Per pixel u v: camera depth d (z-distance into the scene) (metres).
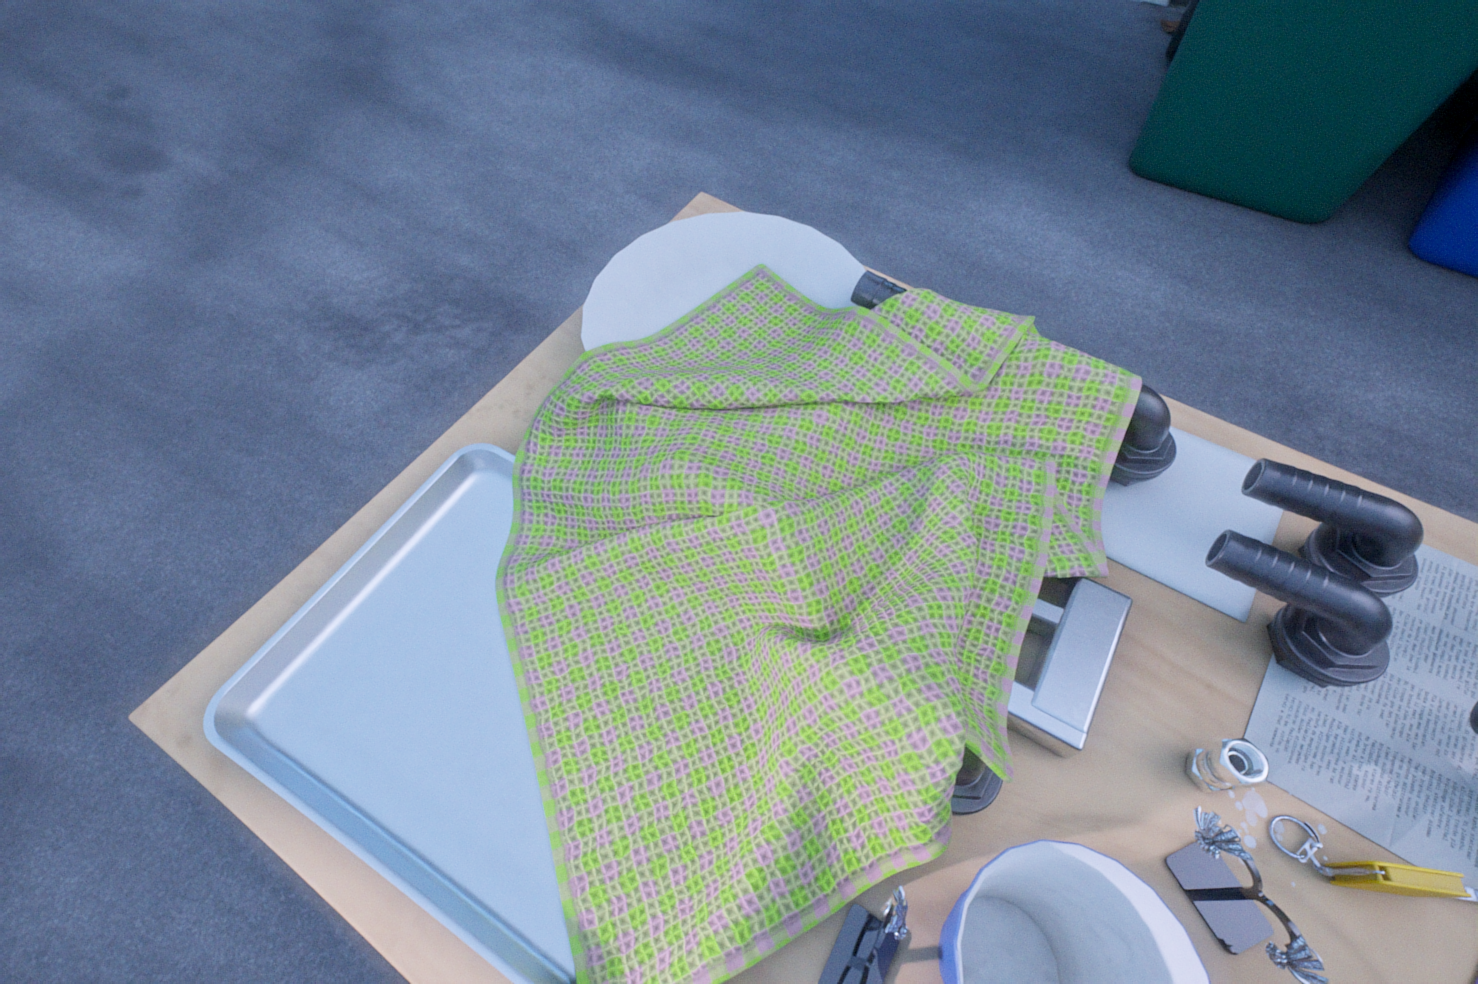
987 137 2.018
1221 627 0.495
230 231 1.864
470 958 0.409
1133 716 0.467
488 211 1.900
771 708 0.451
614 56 2.233
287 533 1.442
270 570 1.403
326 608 0.494
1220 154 1.784
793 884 0.404
